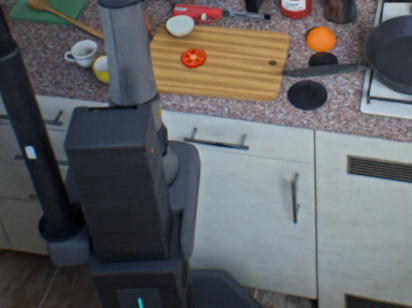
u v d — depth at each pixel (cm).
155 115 155.9
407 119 180.8
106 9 144.7
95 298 248.7
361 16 210.2
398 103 183.8
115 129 134.9
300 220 210.6
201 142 191.6
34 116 137.5
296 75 176.7
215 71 193.7
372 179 193.4
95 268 153.2
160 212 145.7
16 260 260.7
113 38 147.3
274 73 192.2
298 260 222.7
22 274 256.7
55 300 249.0
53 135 209.5
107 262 153.8
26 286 253.3
